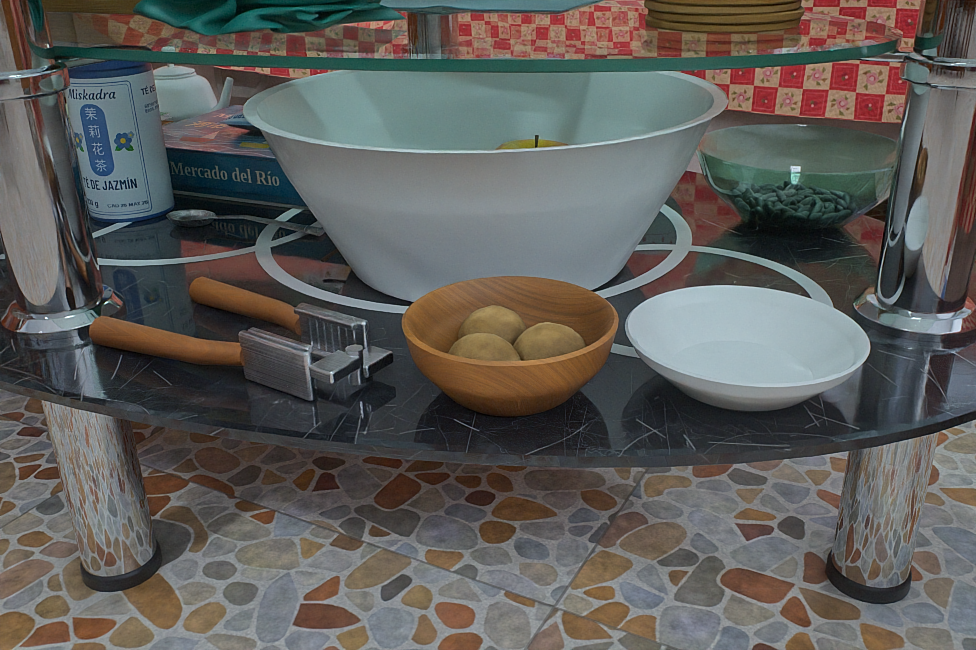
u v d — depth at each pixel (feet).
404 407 1.510
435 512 2.313
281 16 1.792
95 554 2.031
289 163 1.780
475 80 2.435
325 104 2.240
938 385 1.540
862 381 1.558
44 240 1.737
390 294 1.920
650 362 1.463
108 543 2.020
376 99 2.350
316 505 2.351
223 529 2.267
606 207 1.707
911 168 1.639
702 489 2.380
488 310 1.569
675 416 1.466
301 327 1.696
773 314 1.673
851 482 1.933
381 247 1.783
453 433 1.433
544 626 1.940
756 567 2.097
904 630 1.906
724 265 2.067
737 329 1.681
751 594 2.015
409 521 2.282
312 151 1.668
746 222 2.339
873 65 3.437
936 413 1.457
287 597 2.038
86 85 2.291
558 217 1.675
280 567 2.132
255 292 1.978
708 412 1.475
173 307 1.913
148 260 2.171
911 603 1.978
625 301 1.892
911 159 1.636
